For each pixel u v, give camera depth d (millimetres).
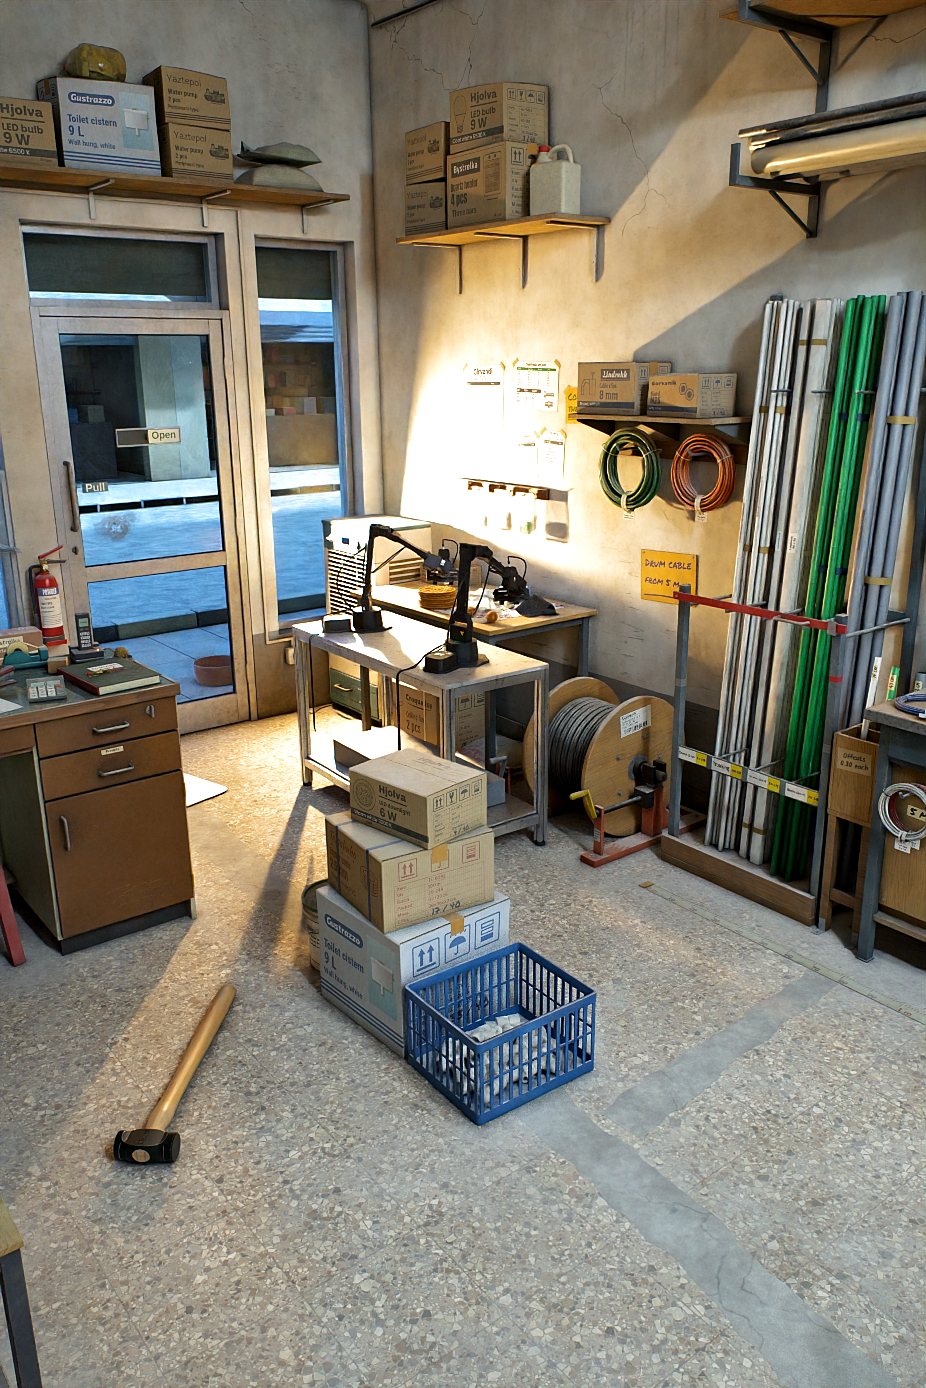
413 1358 2108
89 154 4521
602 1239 2388
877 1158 2621
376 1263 2331
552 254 4704
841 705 3685
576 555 4938
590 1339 2145
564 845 4335
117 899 3573
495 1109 2763
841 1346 2123
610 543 4754
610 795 4290
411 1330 2169
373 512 6066
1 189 4563
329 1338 2153
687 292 4176
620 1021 3176
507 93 4397
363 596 4630
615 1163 2614
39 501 4949
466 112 4555
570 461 4855
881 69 3424
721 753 4168
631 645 4769
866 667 3650
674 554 4471
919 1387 2037
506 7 4645
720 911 3803
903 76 3374
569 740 4372
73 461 5031
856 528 3794
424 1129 2737
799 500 3752
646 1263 2324
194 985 3384
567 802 4667
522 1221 2441
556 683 5215
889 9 3316
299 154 5064
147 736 3519
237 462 5503
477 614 4800
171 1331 2172
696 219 4081
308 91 5297
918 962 3469
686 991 3323
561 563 5028
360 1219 2451
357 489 6043
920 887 3303
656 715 4354
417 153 4870
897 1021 3162
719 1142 2681
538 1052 2810
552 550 5060
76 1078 2948
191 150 4747
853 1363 2087
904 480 3504
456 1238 2395
